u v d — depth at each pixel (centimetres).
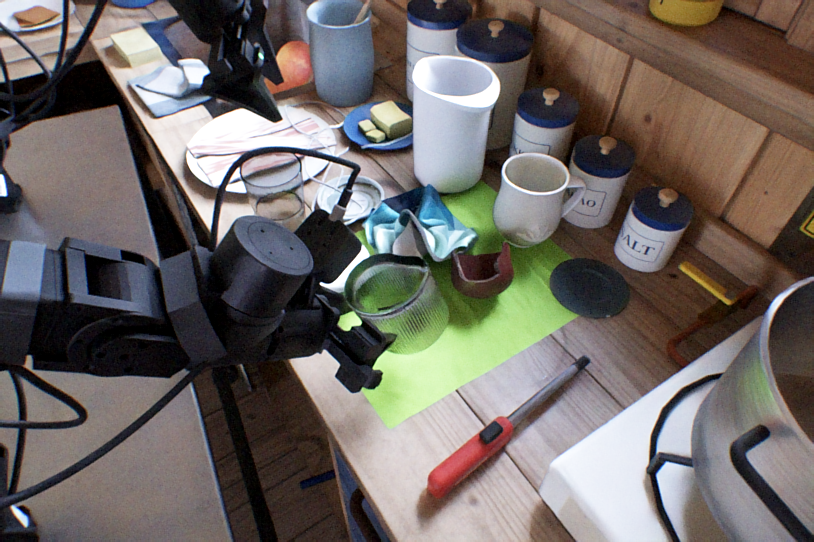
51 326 32.8
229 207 82.1
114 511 52.9
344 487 93.7
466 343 66.4
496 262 65.6
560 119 77.1
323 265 43.3
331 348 47.8
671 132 75.0
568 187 71.2
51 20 119.7
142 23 120.5
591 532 47.1
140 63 108.7
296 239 41.3
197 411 59.8
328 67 93.8
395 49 114.5
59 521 52.3
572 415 60.5
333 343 47.7
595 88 82.7
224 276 37.3
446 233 74.0
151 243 76.2
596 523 46.1
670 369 64.5
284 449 149.8
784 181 65.3
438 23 88.6
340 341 48.7
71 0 127.2
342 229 44.1
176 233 196.8
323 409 60.6
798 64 55.4
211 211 81.5
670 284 73.0
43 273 32.9
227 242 37.3
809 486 33.2
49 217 79.4
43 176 85.4
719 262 75.1
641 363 64.9
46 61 119.3
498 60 80.4
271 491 142.4
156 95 99.8
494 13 94.2
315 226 45.2
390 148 89.3
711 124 69.9
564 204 75.8
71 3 122.7
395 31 119.8
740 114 66.4
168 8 125.5
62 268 34.1
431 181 82.1
